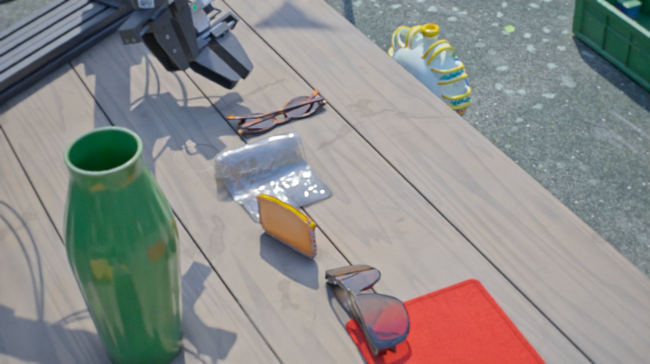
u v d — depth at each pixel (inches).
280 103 63.64
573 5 129.80
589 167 104.62
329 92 64.39
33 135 61.83
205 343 48.64
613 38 117.50
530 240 53.51
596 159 105.59
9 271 52.69
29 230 55.13
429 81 101.47
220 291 51.29
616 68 118.49
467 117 111.78
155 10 49.68
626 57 115.86
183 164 59.21
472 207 55.65
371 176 57.94
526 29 125.52
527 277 51.43
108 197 40.97
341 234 54.30
